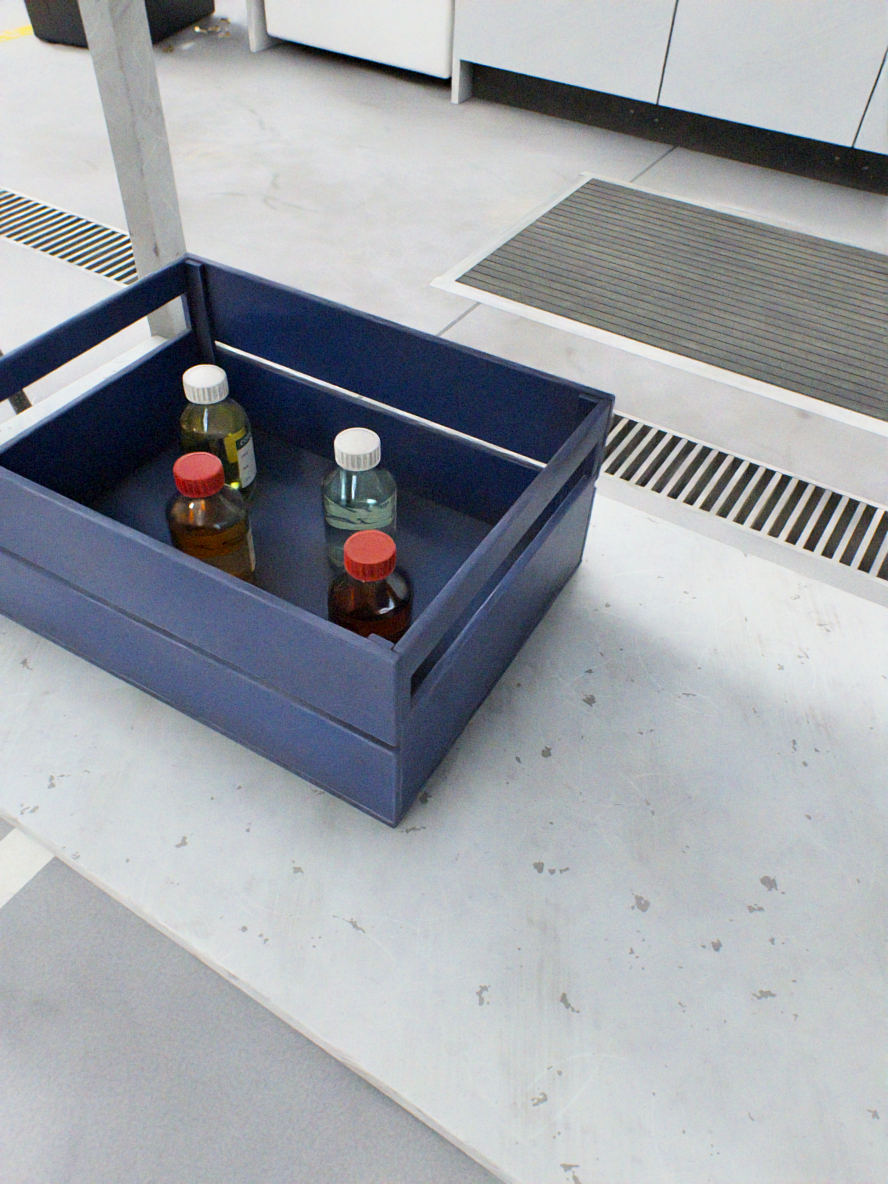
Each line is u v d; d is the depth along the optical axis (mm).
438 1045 516
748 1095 503
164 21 2431
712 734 670
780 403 1360
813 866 599
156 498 824
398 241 1695
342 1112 687
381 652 493
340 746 575
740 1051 519
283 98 2198
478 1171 664
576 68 1991
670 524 832
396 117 2134
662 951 557
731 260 1669
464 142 2040
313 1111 687
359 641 498
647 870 593
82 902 795
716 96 1875
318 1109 688
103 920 784
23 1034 720
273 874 584
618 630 739
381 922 564
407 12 2158
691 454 1268
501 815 618
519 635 699
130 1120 681
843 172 1910
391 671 493
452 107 2191
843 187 1922
